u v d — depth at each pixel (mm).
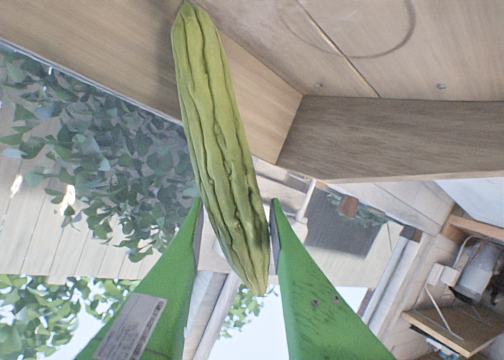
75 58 219
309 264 129
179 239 143
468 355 887
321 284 120
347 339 100
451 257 1224
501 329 1461
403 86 247
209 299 457
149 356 95
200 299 452
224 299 453
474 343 1008
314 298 114
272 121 353
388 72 234
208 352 499
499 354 1936
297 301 114
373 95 288
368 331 103
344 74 268
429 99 251
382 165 270
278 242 143
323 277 123
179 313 112
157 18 243
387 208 699
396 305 1042
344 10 183
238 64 301
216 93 156
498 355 1939
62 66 217
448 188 613
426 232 948
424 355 1546
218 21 264
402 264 1010
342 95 320
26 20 197
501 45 164
